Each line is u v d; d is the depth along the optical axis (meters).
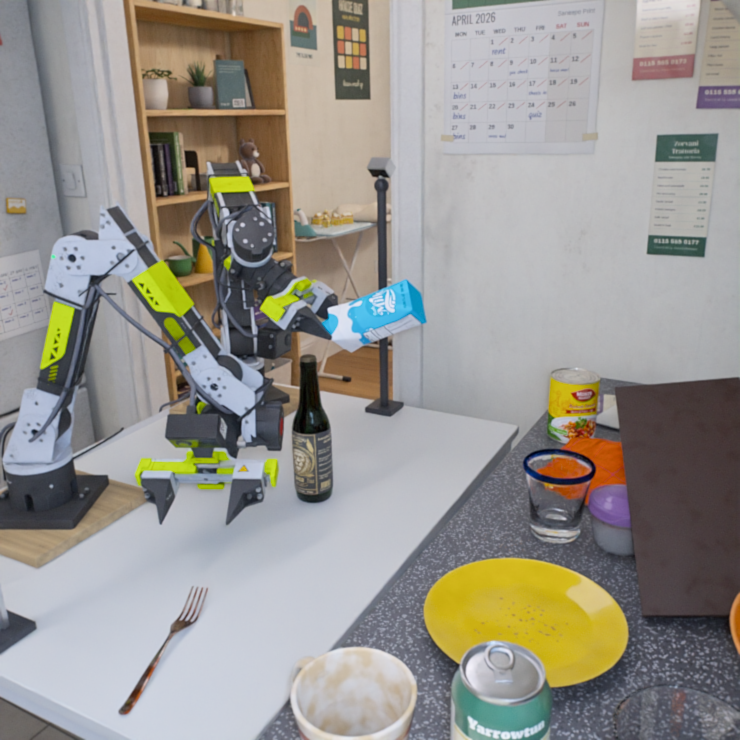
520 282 1.494
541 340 1.509
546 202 1.420
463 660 0.489
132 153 2.020
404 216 1.556
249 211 1.169
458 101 1.443
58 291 0.975
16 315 1.958
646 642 0.722
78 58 1.870
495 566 0.822
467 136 1.455
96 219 2.010
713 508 0.786
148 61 2.993
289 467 1.262
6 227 1.897
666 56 1.248
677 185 1.298
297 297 1.137
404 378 1.677
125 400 2.178
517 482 1.041
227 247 1.179
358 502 1.143
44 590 0.941
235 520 1.098
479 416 1.632
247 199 1.239
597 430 1.208
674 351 1.386
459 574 0.808
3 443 1.151
